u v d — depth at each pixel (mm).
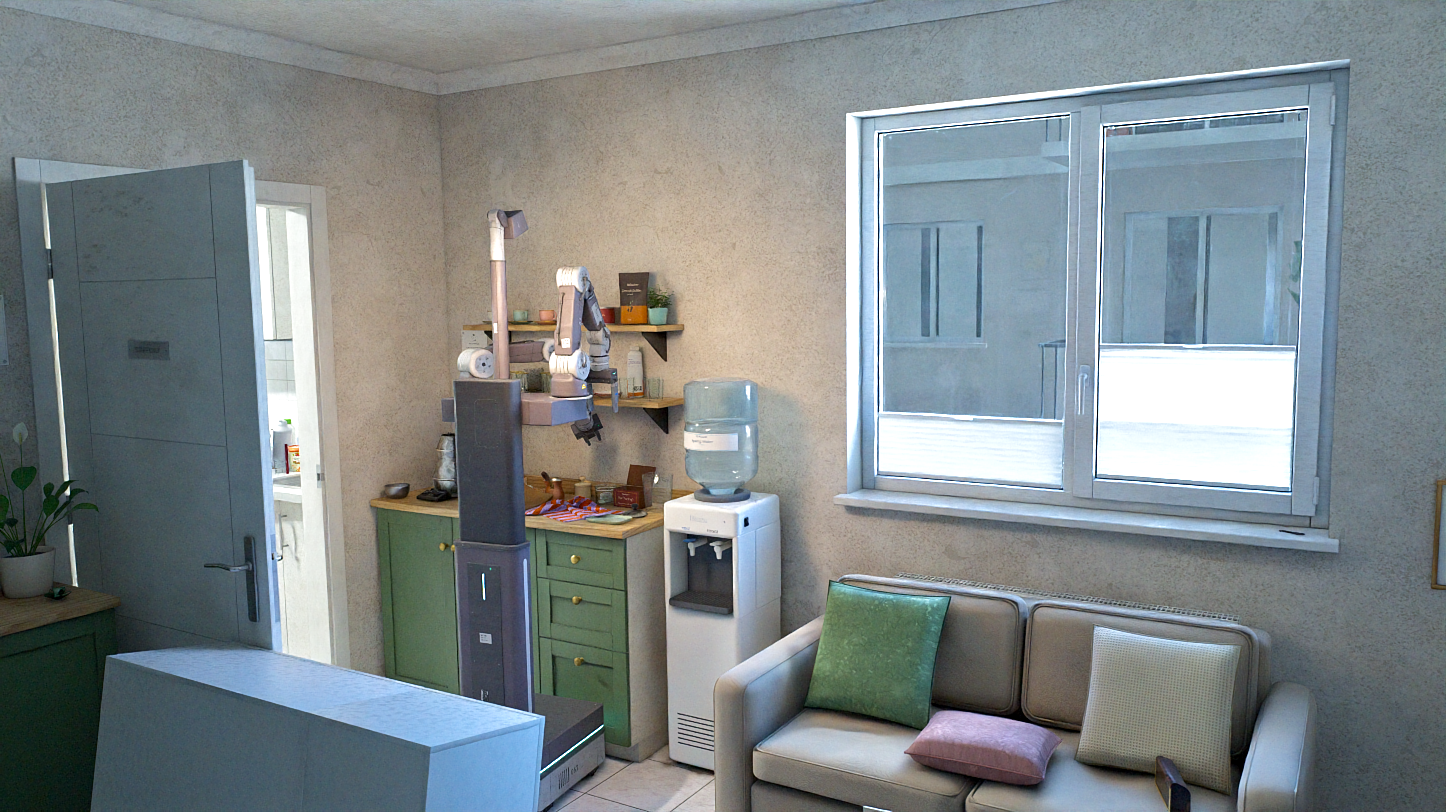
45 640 2942
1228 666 2765
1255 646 2855
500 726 2313
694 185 4021
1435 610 2932
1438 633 2933
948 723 2888
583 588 3872
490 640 3484
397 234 4485
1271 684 3163
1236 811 2630
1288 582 3113
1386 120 2880
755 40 3815
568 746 3612
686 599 3792
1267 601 3146
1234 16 3042
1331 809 3113
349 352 4299
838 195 3723
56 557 3354
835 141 3709
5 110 3187
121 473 3209
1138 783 2750
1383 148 2890
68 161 3347
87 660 3048
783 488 3950
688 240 4058
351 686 2573
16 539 3055
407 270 4540
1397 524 2958
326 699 2432
